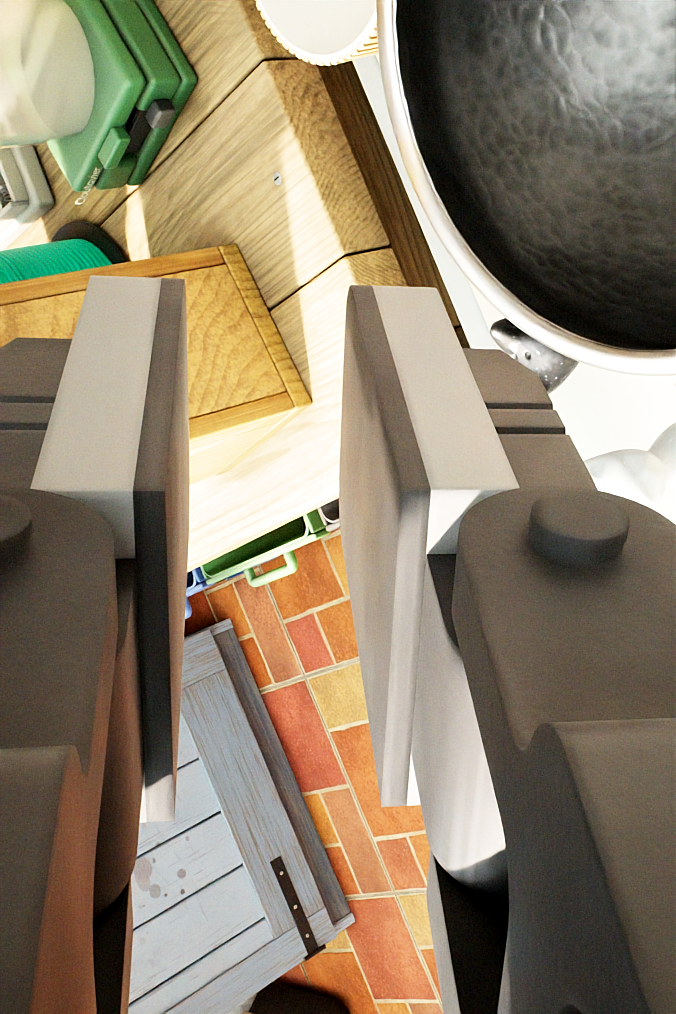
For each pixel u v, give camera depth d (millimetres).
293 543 1867
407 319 93
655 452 574
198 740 2443
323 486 798
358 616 93
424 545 71
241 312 770
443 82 557
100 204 874
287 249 757
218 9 738
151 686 72
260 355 767
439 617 67
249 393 753
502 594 59
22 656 51
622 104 586
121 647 61
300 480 812
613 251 570
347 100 772
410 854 2402
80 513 61
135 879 2299
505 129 574
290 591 2422
